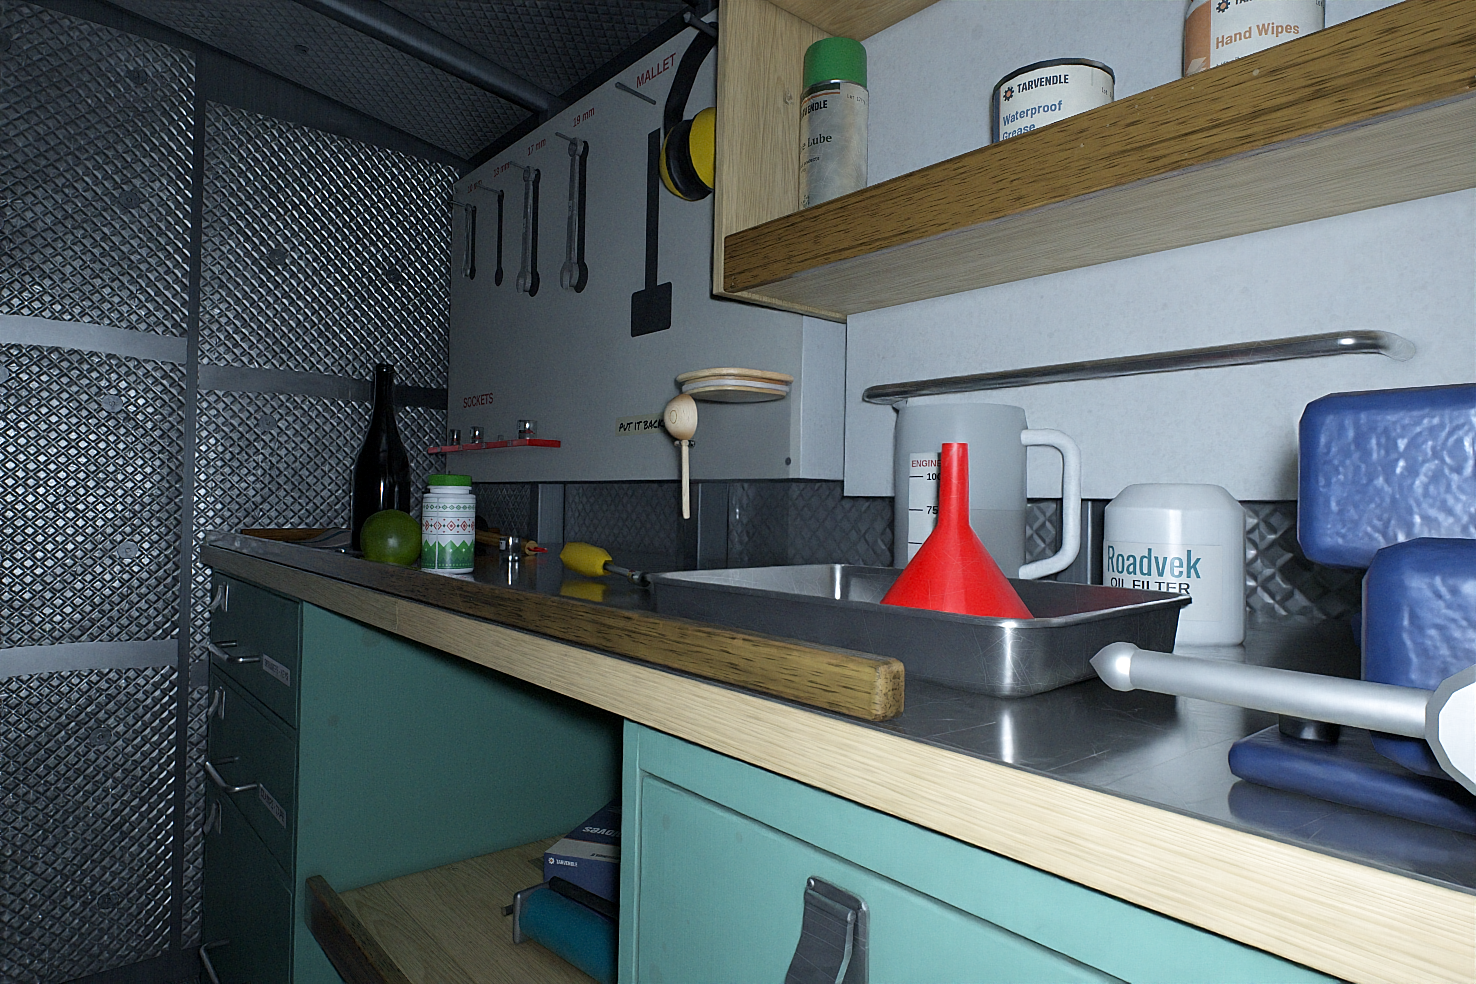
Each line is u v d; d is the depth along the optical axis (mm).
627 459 1272
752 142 868
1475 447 217
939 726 356
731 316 1098
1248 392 648
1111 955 298
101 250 1670
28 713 1600
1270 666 511
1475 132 472
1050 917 316
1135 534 601
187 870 1766
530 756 1293
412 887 1135
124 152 1692
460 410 1738
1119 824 277
